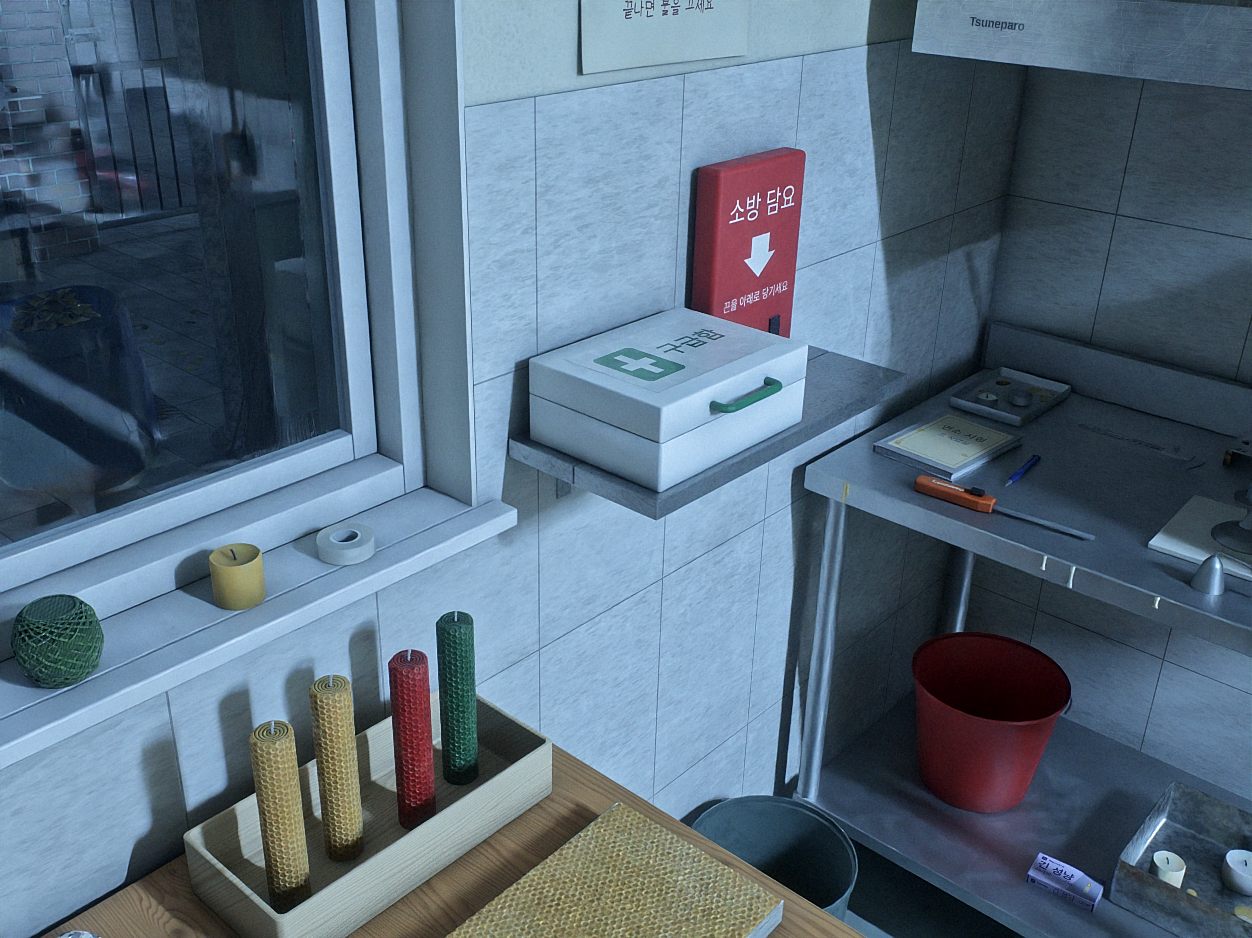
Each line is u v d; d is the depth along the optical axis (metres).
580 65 1.356
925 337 2.190
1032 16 1.588
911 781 2.285
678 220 1.562
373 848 1.252
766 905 1.159
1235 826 2.125
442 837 1.217
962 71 1.992
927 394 2.268
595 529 1.631
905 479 1.919
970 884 2.058
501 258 1.350
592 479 1.369
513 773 1.273
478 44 1.241
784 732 2.254
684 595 1.849
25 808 1.118
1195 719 2.340
